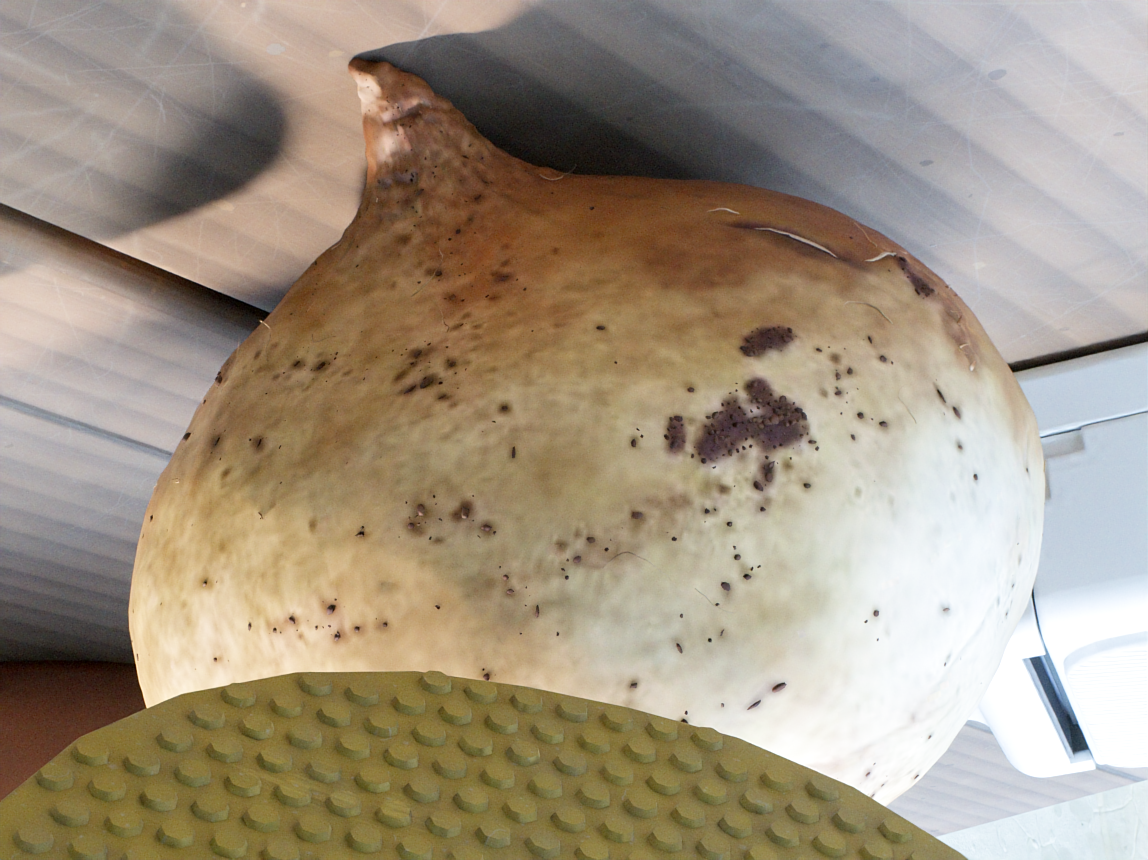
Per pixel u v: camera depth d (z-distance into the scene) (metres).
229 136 0.259
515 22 0.242
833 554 0.220
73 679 0.406
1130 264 0.304
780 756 0.205
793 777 0.203
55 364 0.308
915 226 0.290
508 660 0.217
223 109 0.253
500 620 0.216
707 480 0.217
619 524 0.216
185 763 0.185
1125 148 0.275
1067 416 0.324
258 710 0.194
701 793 0.197
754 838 0.194
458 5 0.238
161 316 0.298
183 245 0.281
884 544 0.222
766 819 0.197
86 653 0.417
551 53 0.248
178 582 0.241
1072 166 0.279
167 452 0.337
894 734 0.232
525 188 0.243
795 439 0.220
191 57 0.244
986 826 1.508
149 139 0.258
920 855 0.196
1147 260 0.303
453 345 0.227
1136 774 0.552
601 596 0.216
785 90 0.258
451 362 0.225
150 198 0.270
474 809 0.189
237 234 0.279
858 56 0.253
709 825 0.194
